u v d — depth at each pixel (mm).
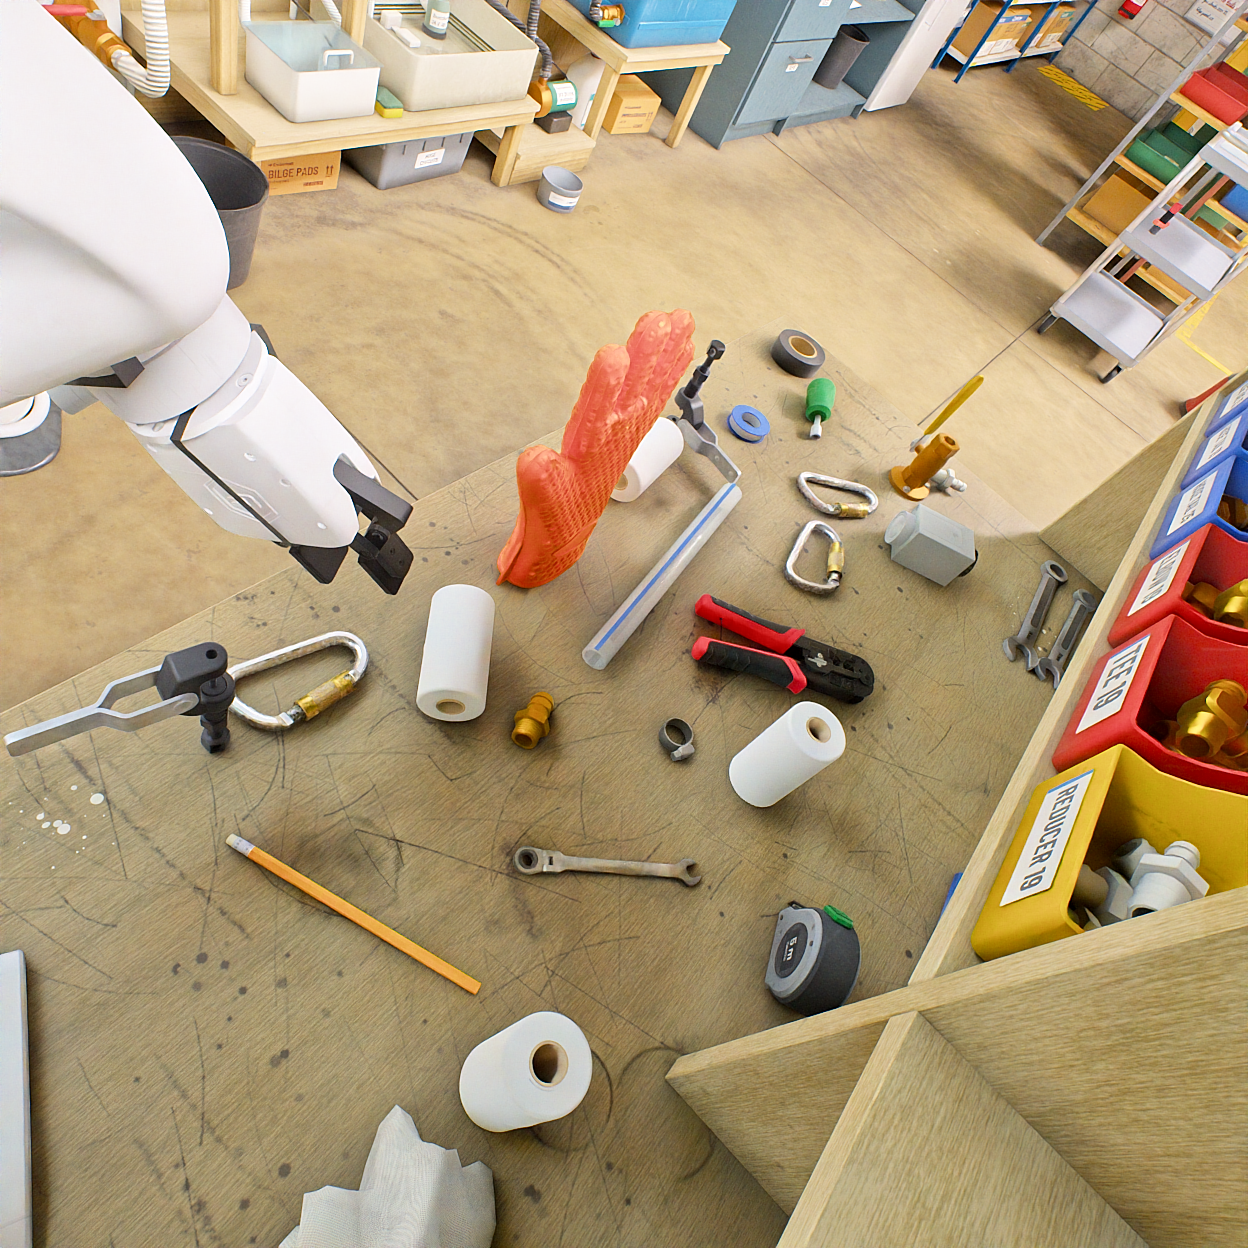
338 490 429
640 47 2904
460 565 732
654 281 2881
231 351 371
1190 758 420
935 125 5130
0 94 188
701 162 3582
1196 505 645
